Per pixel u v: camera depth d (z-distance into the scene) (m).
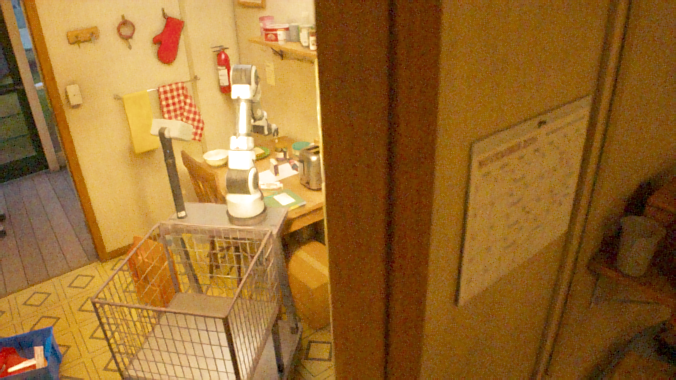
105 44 2.885
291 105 3.104
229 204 2.052
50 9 2.626
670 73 0.876
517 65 0.545
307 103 2.947
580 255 0.880
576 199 0.779
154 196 3.456
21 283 3.187
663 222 0.868
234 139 1.985
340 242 0.582
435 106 0.463
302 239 3.467
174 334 1.997
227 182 2.006
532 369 0.969
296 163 2.872
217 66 3.394
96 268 3.315
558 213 0.743
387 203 0.490
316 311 2.646
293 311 2.394
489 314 0.735
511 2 0.498
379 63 0.427
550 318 0.899
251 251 3.422
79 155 3.028
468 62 0.489
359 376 0.659
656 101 0.877
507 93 0.552
